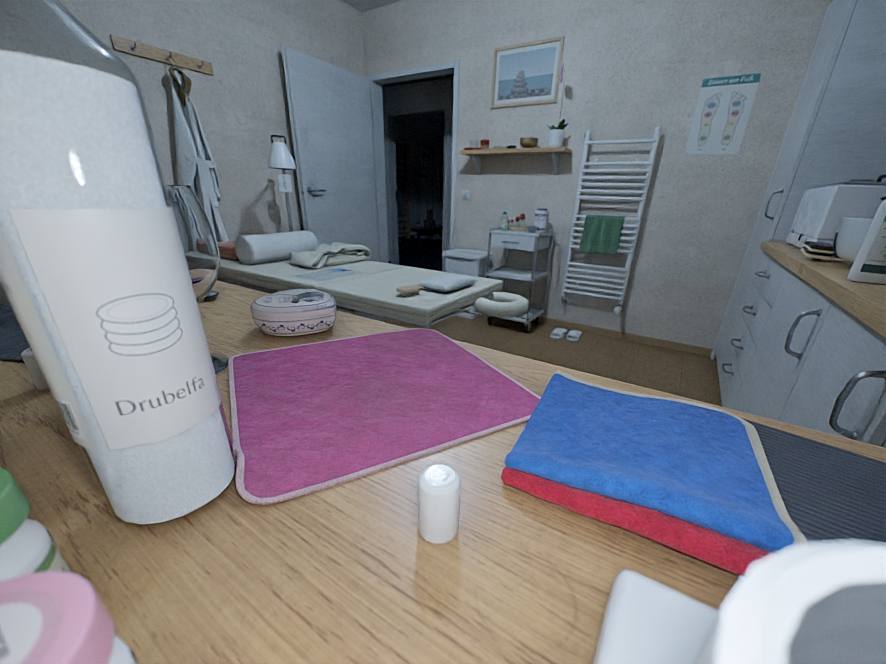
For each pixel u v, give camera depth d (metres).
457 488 0.175
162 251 0.155
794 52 2.037
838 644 0.066
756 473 0.206
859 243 1.001
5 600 0.089
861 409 0.669
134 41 2.087
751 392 1.405
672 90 2.362
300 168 3.004
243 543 0.179
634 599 0.130
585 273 3.017
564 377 0.315
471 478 0.226
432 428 0.269
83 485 0.211
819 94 1.610
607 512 0.190
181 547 0.176
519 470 0.214
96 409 0.155
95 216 0.133
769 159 2.231
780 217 1.807
